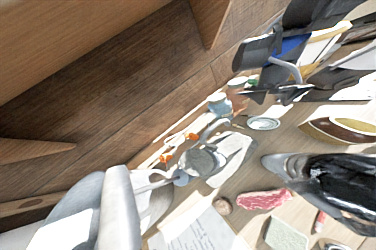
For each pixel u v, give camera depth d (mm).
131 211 74
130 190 91
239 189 244
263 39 144
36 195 291
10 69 103
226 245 193
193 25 245
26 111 177
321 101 294
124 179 100
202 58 322
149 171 330
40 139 214
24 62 106
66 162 280
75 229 221
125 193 86
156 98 317
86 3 89
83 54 168
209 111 509
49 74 159
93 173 259
